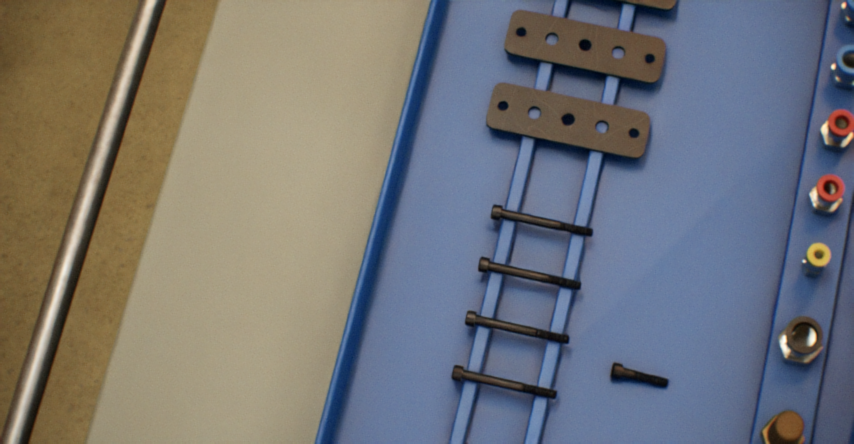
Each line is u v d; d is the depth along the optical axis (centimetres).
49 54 180.9
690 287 77.9
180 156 81.3
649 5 81.5
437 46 82.1
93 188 87.2
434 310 78.0
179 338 78.4
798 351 74.0
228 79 82.4
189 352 78.2
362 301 77.2
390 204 79.3
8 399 169.0
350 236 79.7
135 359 78.2
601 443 75.8
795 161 79.6
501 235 78.3
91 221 86.9
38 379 84.2
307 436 76.7
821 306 76.3
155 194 175.4
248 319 78.6
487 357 77.2
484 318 76.7
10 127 178.4
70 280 85.9
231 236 79.9
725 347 76.9
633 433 75.8
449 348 77.4
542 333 76.4
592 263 78.4
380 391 76.9
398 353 77.4
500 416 76.3
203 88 82.3
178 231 80.1
